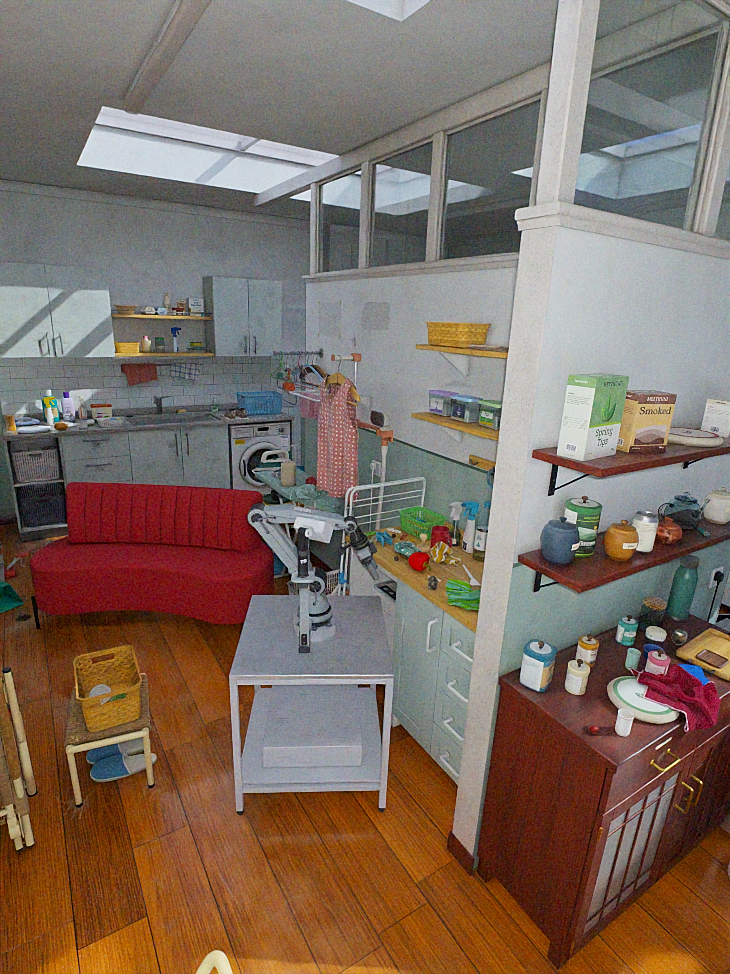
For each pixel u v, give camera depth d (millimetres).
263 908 1729
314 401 3180
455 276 2448
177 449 4709
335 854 1917
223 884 1798
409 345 2805
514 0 1567
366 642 2079
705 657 1730
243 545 3245
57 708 2564
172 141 3803
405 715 2386
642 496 1773
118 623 3287
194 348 4963
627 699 1495
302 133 2801
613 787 1349
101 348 4461
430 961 1600
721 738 1698
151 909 1711
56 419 4577
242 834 1977
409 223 5283
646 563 1477
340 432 2754
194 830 1985
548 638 1712
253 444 5149
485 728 1693
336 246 5609
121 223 4541
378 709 2649
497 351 2049
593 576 1383
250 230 5111
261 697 2477
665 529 1597
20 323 4118
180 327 5025
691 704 1507
